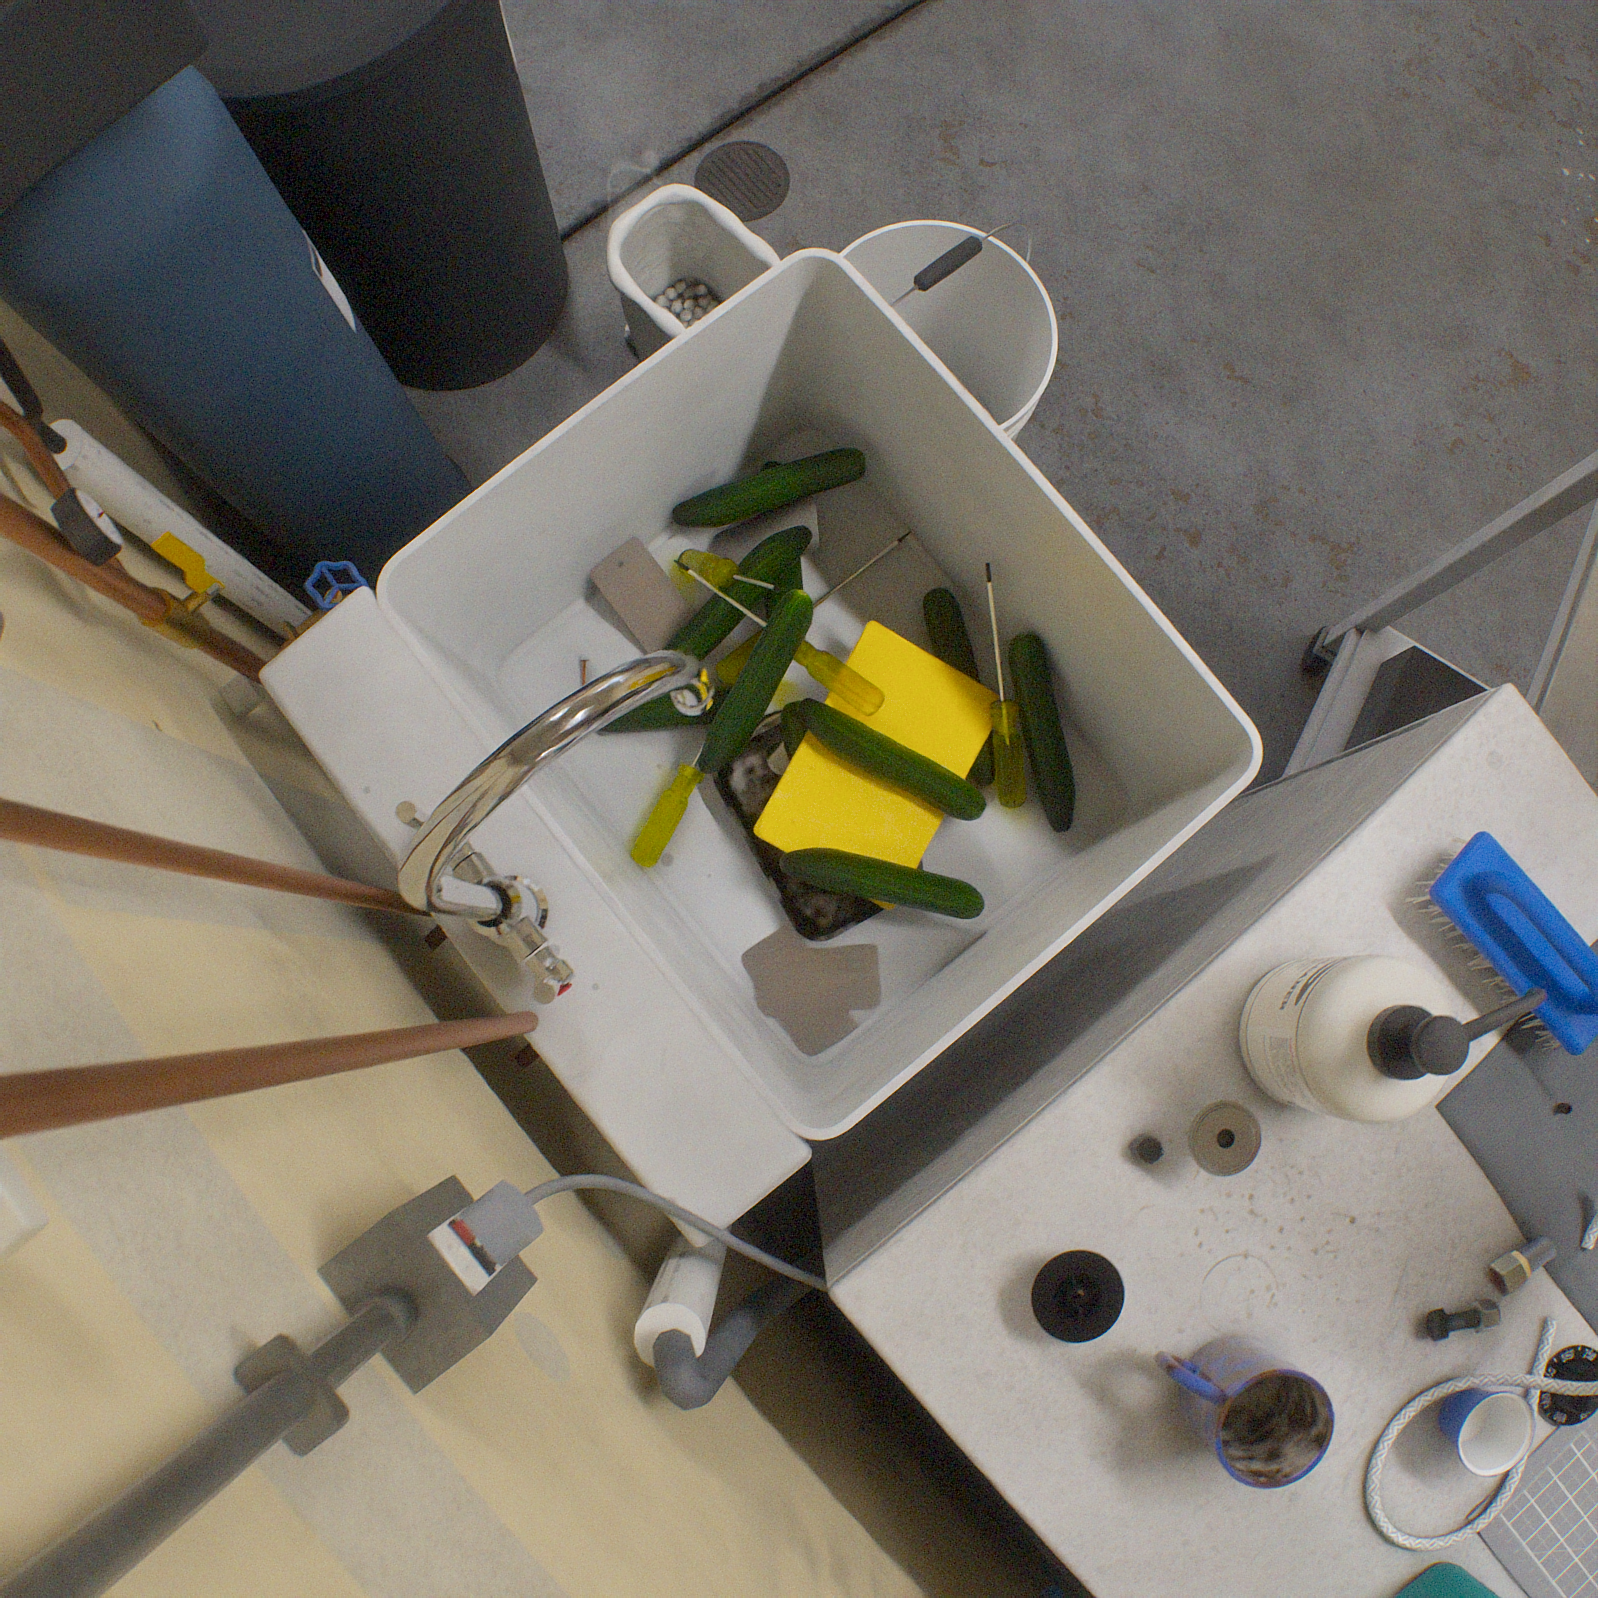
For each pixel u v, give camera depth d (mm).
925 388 1097
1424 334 1979
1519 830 931
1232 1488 869
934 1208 897
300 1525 402
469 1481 536
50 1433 325
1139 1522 866
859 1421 1378
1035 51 2038
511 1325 726
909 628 1346
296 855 1041
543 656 1340
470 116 1376
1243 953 918
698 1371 798
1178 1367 811
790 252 1985
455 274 1625
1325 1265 890
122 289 936
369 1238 564
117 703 873
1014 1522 1742
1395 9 2066
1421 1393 877
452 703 1019
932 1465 1549
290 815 1113
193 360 1072
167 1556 330
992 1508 1678
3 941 505
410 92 1260
